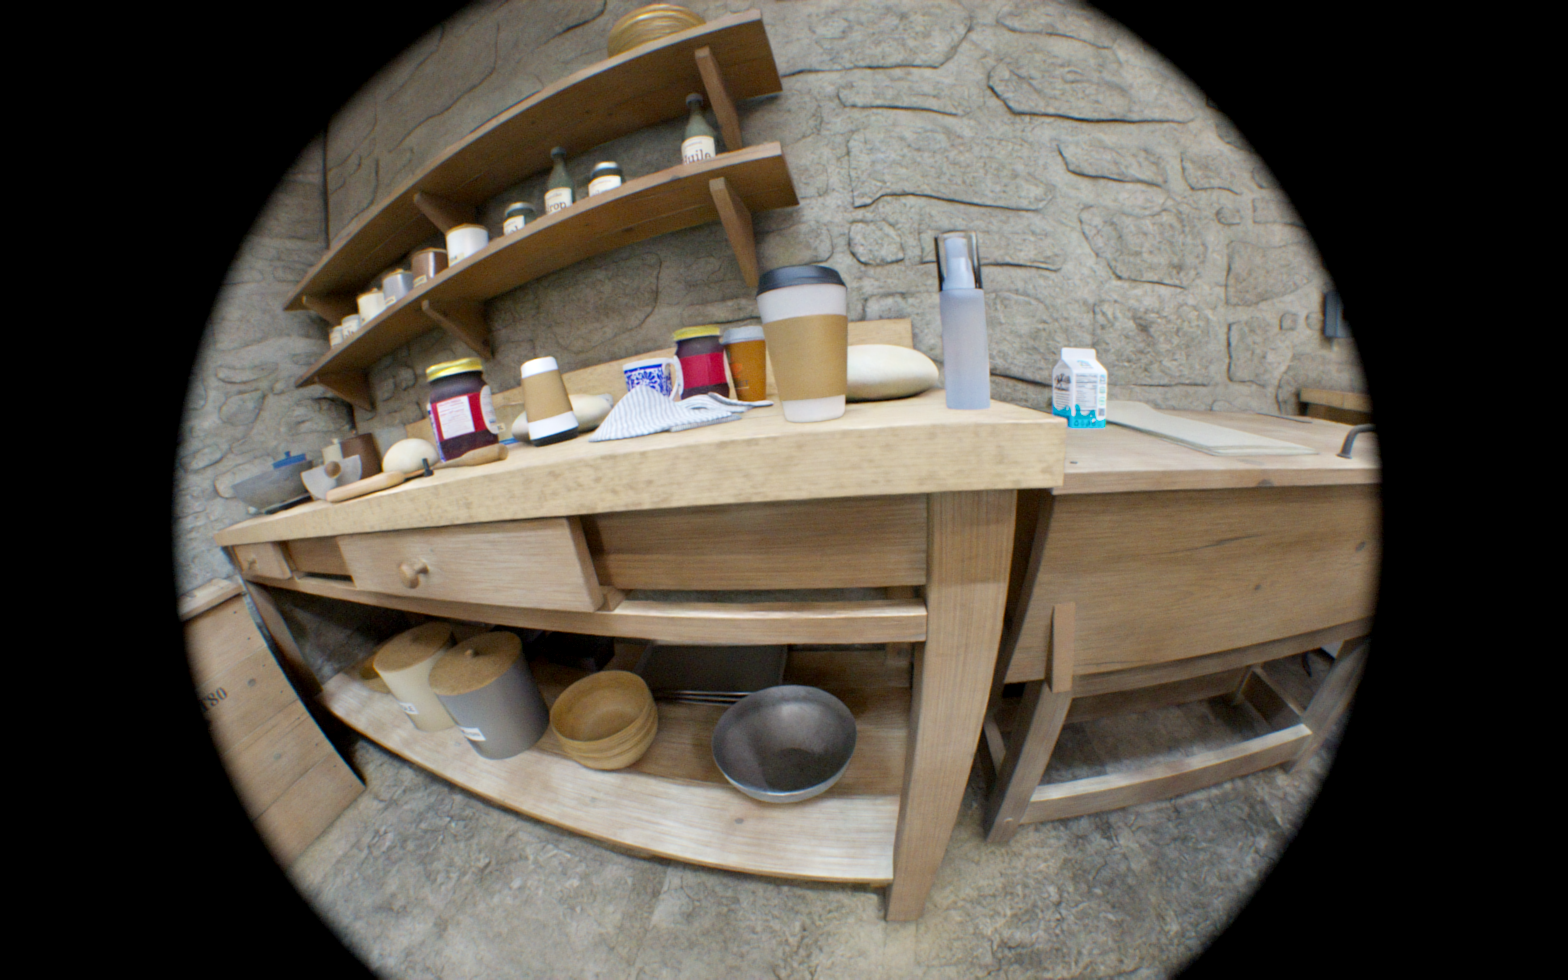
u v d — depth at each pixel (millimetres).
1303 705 609
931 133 641
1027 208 665
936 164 669
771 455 256
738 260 753
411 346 1049
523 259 738
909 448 239
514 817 800
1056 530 347
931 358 835
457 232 708
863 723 833
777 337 262
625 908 606
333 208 883
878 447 243
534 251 715
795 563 330
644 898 631
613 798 686
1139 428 435
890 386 378
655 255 844
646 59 482
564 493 294
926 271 773
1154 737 756
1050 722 522
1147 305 674
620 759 716
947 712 341
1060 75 509
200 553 617
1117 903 446
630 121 670
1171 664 464
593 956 500
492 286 836
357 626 1211
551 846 732
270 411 856
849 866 528
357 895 488
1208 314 634
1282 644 408
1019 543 486
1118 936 391
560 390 450
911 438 237
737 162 537
